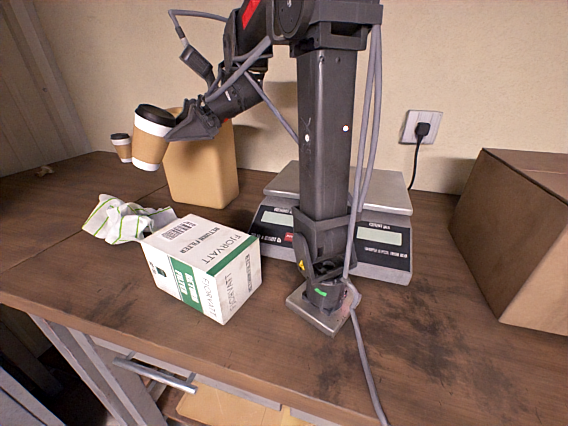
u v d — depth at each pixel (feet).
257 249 1.279
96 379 2.346
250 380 1.006
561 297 1.082
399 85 2.246
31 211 2.106
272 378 0.992
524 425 0.872
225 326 1.190
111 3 2.613
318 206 0.981
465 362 1.060
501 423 0.876
